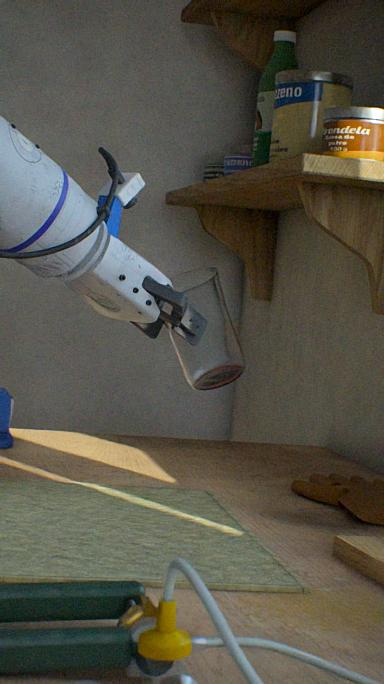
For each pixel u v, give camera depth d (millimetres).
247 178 1735
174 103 2420
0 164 1054
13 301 2378
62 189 1106
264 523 1234
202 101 2433
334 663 786
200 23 2319
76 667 710
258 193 1866
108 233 1165
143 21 2395
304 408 2022
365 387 1752
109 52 2384
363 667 782
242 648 801
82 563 979
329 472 1628
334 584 1000
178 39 2413
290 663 777
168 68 2413
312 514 1308
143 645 674
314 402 1973
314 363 1988
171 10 2405
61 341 2405
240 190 1838
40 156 1097
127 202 1196
